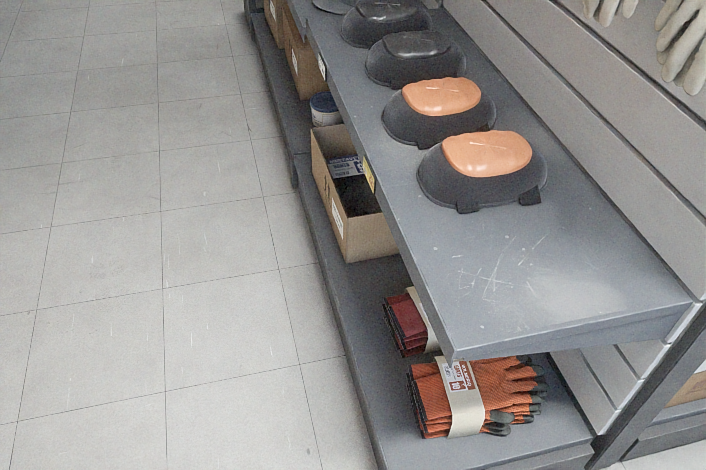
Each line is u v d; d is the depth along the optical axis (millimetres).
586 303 751
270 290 1443
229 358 1297
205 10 2609
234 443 1155
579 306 747
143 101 2050
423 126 971
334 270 1324
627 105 828
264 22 2245
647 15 764
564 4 935
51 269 1471
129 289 1431
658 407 955
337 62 1196
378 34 1228
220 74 2202
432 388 1027
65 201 1658
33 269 1469
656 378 888
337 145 1535
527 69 1076
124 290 1429
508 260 802
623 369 933
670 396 932
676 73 583
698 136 713
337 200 1298
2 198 1659
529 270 790
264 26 2220
